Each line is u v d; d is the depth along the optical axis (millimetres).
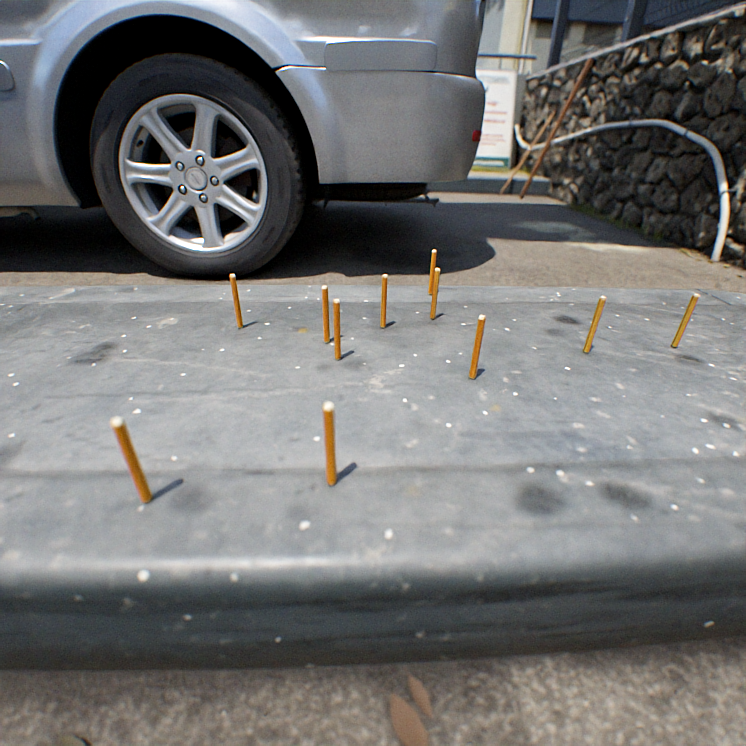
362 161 1228
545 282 1489
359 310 814
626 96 2604
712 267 1766
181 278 1433
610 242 2128
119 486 403
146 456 439
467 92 1187
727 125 1828
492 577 345
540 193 3771
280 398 541
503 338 718
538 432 491
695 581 368
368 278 1473
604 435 489
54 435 463
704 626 409
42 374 578
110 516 371
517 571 347
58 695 364
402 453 454
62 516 368
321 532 364
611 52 2714
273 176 1245
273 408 522
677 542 361
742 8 1696
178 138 1222
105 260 1619
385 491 408
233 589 334
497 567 346
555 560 350
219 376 586
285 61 1064
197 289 904
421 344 690
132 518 370
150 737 341
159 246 1349
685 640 413
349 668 397
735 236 1816
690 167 2042
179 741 340
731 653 408
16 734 335
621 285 1488
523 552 352
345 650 386
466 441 474
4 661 373
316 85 1104
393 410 524
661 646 416
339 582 338
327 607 351
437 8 1042
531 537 363
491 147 4381
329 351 660
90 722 348
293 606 348
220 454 445
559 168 3533
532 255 1828
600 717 362
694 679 388
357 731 352
